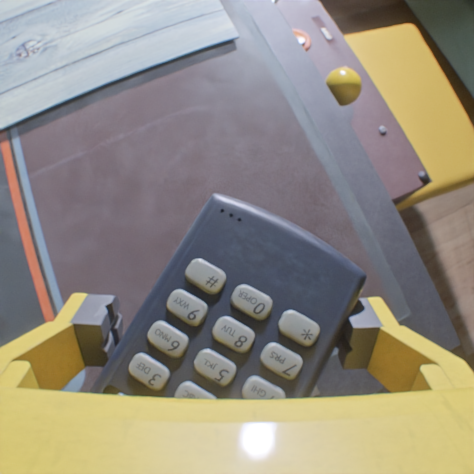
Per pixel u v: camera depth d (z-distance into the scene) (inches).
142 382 3.54
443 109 19.30
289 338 3.83
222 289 3.90
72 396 2.34
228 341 3.67
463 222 36.36
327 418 2.25
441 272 35.05
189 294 3.84
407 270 9.68
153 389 3.53
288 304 3.86
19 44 10.92
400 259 9.75
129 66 10.71
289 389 3.58
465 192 37.17
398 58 20.05
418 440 2.06
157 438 2.06
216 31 11.08
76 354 3.69
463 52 32.35
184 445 2.03
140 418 2.19
